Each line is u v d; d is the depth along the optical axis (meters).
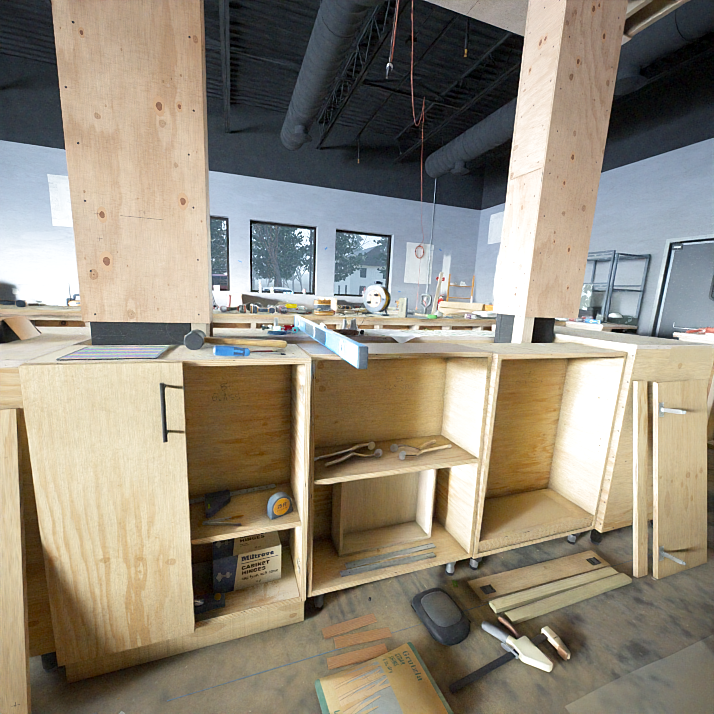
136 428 0.925
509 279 1.752
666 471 1.532
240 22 4.575
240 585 1.230
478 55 4.947
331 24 3.298
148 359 0.935
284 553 1.410
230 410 1.276
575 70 1.505
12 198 5.786
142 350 1.039
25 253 5.971
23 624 0.879
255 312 3.163
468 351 1.298
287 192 7.144
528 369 1.705
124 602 1.000
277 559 1.266
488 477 1.751
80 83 0.988
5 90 5.522
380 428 1.515
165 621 1.050
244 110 6.630
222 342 1.151
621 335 1.945
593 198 1.667
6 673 0.871
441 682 1.077
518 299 1.699
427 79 5.218
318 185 7.314
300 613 1.243
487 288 8.497
